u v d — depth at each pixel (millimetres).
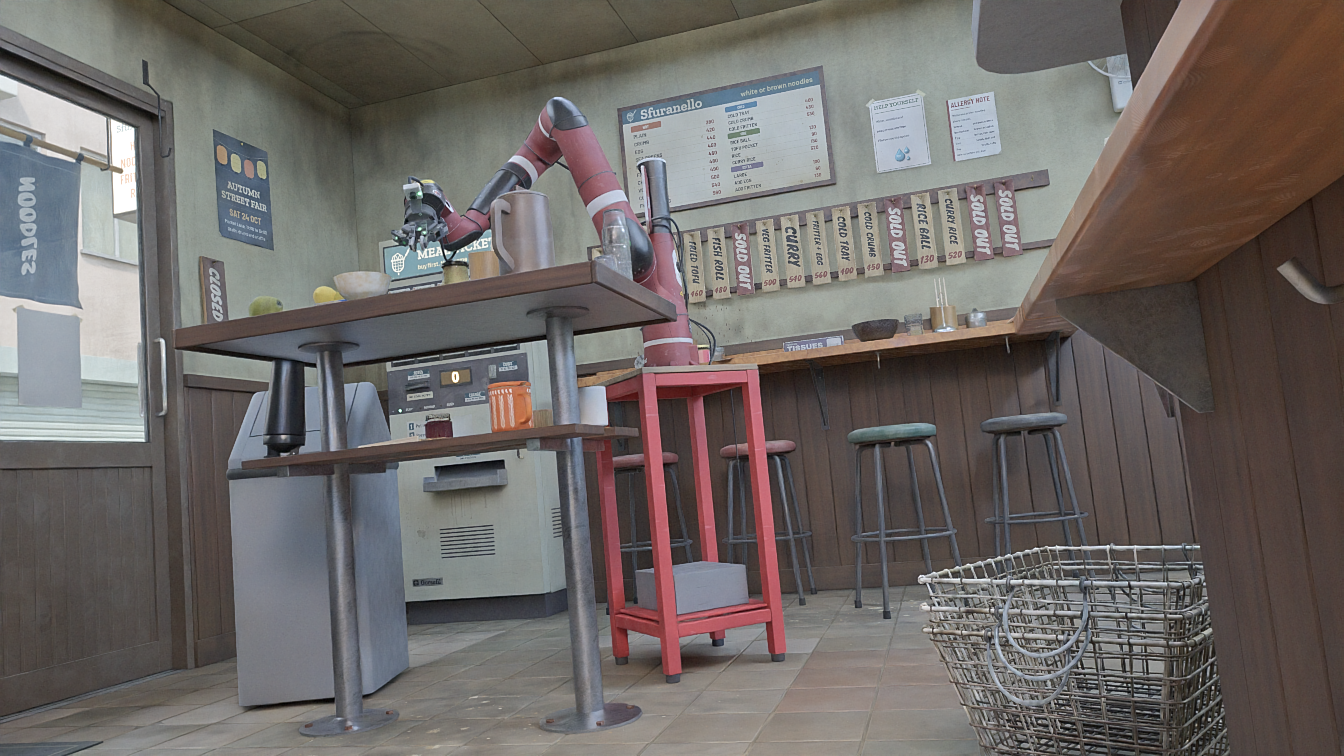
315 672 2376
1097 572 3359
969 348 3543
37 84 2908
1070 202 3486
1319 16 286
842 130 3750
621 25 3867
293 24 3618
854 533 3624
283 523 2414
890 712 1802
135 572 3054
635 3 3699
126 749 2092
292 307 3860
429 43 3867
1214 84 335
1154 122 371
